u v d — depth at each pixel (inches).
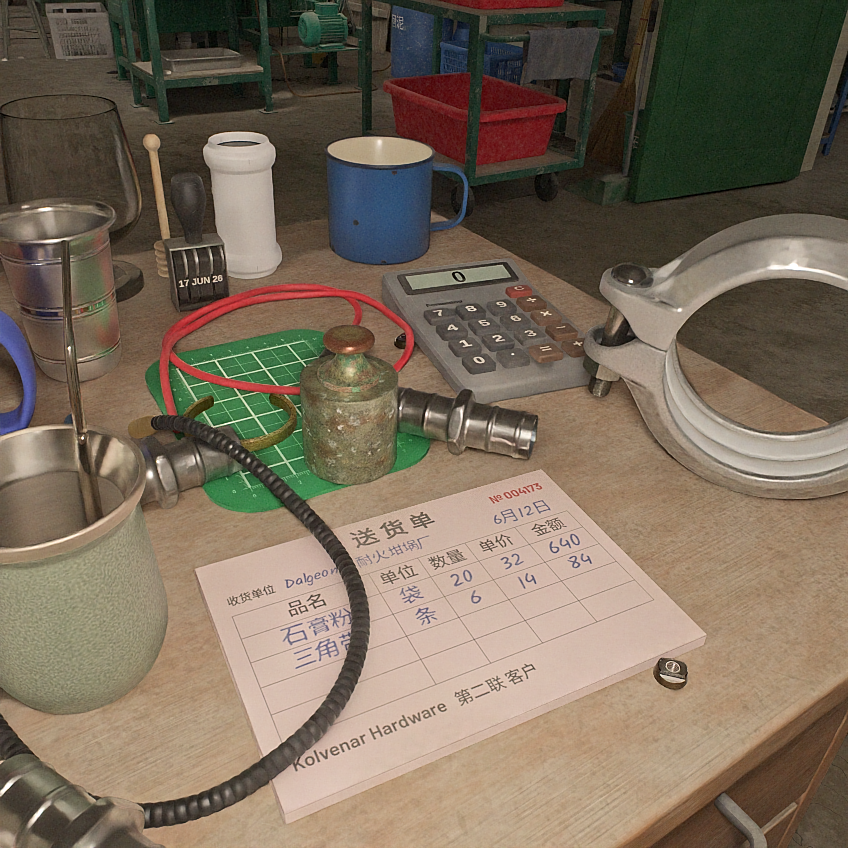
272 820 10.97
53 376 19.94
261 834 10.81
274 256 25.79
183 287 23.12
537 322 22.48
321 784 11.14
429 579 14.52
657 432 17.34
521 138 117.66
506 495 16.62
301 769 11.32
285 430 18.11
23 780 10.06
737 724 12.54
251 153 23.68
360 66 188.44
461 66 190.80
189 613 13.99
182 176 21.72
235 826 10.88
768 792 19.42
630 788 11.57
